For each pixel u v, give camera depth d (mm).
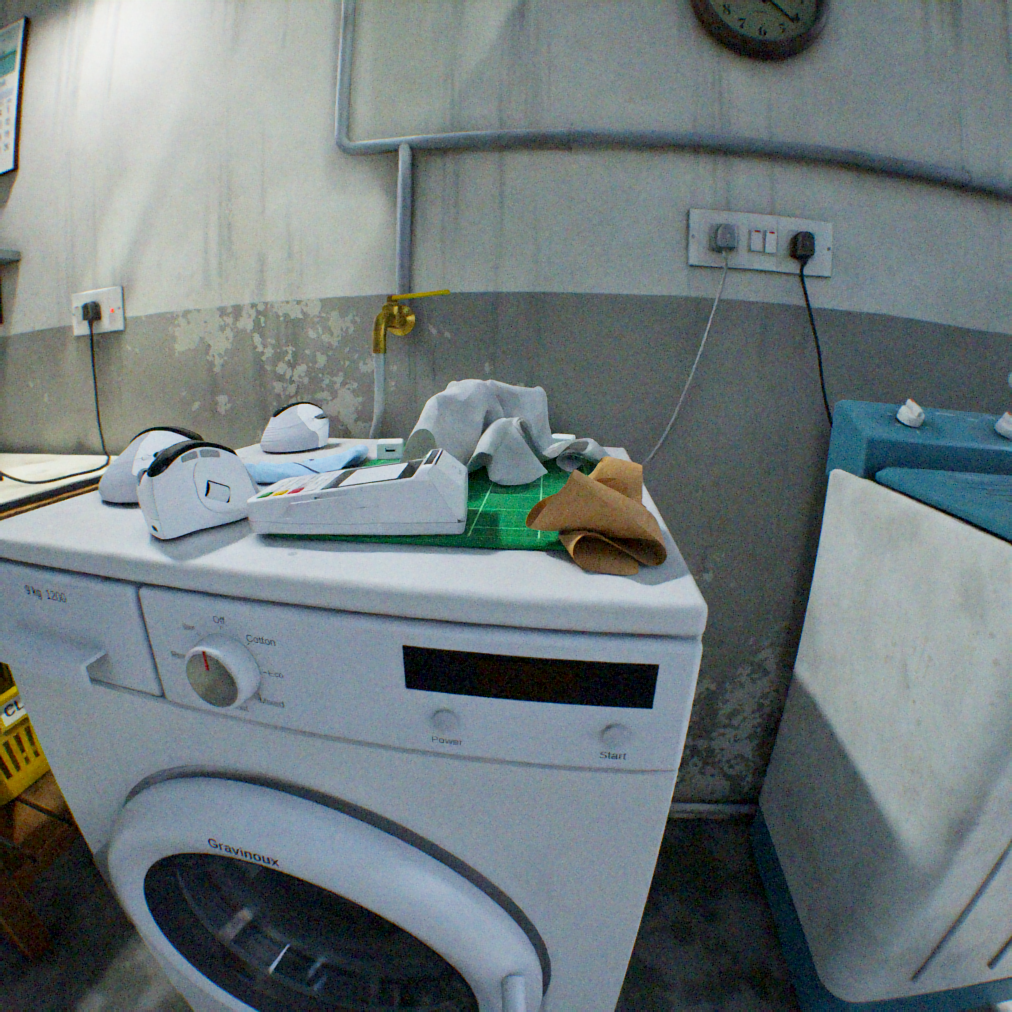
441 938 307
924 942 436
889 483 575
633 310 810
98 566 314
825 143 696
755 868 880
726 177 735
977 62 608
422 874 319
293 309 875
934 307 737
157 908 382
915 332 753
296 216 831
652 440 860
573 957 364
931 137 662
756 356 803
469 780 319
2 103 803
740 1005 615
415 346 867
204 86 780
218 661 290
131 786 379
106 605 320
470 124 760
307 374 902
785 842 727
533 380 859
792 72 671
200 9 737
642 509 320
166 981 598
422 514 352
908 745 468
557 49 710
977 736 377
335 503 341
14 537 327
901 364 770
